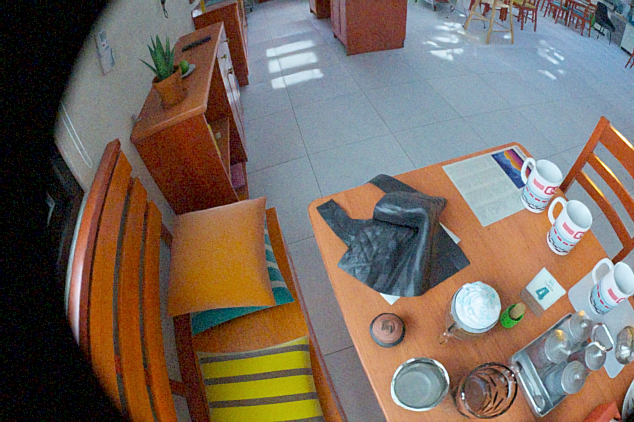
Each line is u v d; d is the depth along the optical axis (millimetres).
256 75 2705
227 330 817
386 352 519
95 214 464
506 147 885
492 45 3335
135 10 773
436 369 414
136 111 863
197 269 728
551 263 629
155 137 857
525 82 2731
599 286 519
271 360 691
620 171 1947
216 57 1237
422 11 4132
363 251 631
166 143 898
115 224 564
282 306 886
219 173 1109
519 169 824
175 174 1008
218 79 1326
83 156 480
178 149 943
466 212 725
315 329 1253
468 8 4545
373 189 768
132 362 433
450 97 2419
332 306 1327
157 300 690
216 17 1960
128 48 761
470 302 480
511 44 3458
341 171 1855
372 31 2789
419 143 2028
